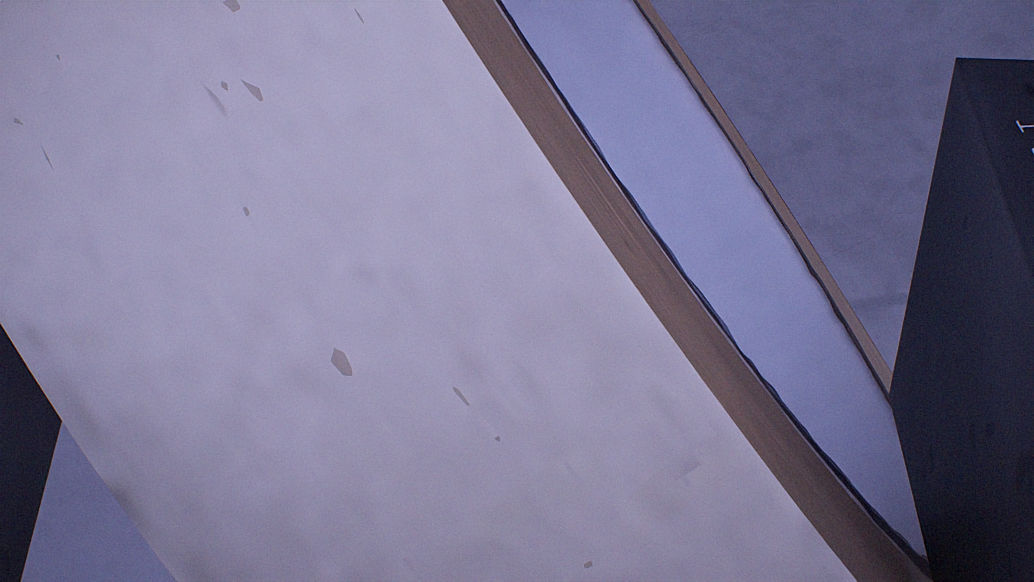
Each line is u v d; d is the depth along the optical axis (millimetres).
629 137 172
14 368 101
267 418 83
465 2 85
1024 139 95
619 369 81
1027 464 87
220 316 83
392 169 80
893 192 323
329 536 84
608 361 81
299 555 84
